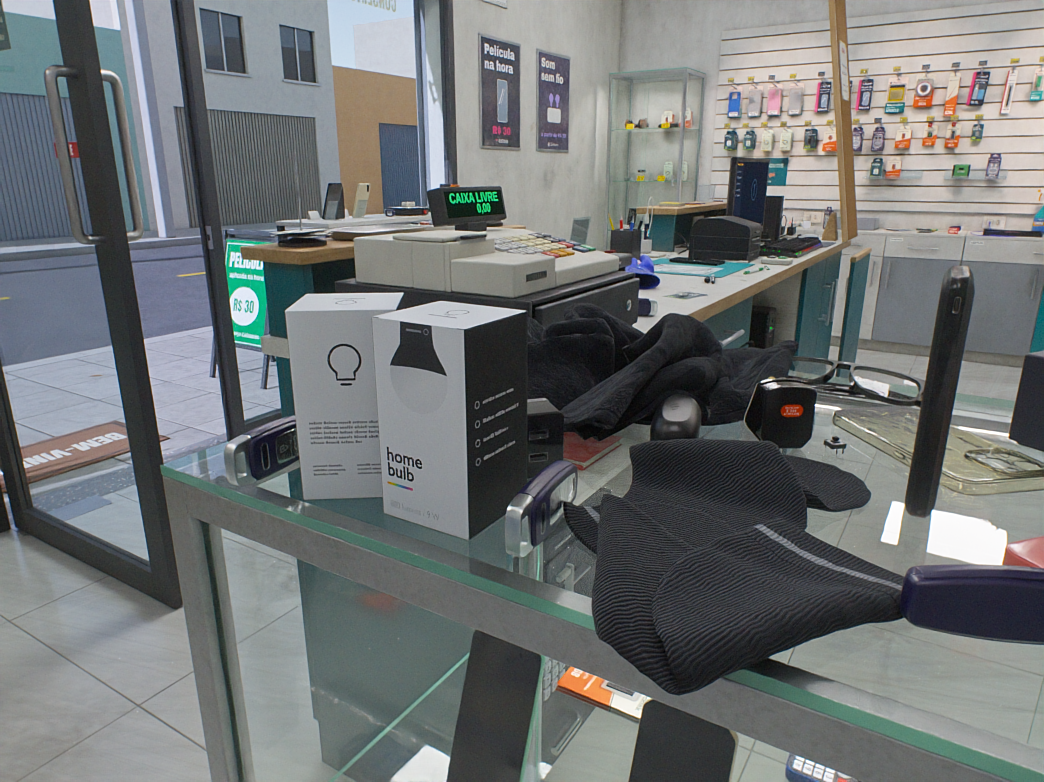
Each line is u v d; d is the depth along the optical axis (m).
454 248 1.038
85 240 1.650
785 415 0.523
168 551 1.923
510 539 0.371
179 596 1.973
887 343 4.784
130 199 1.729
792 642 0.300
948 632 0.312
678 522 0.408
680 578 0.344
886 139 4.809
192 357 4.695
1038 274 4.217
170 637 1.858
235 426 3.125
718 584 0.341
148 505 1.897
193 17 2.681
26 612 1.965
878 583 0.343
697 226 2.278
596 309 0.695
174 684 1.688
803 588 0.337
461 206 1.228
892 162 4.768
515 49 4.419
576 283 1.131
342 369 0.428
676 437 0.486
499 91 4.348
